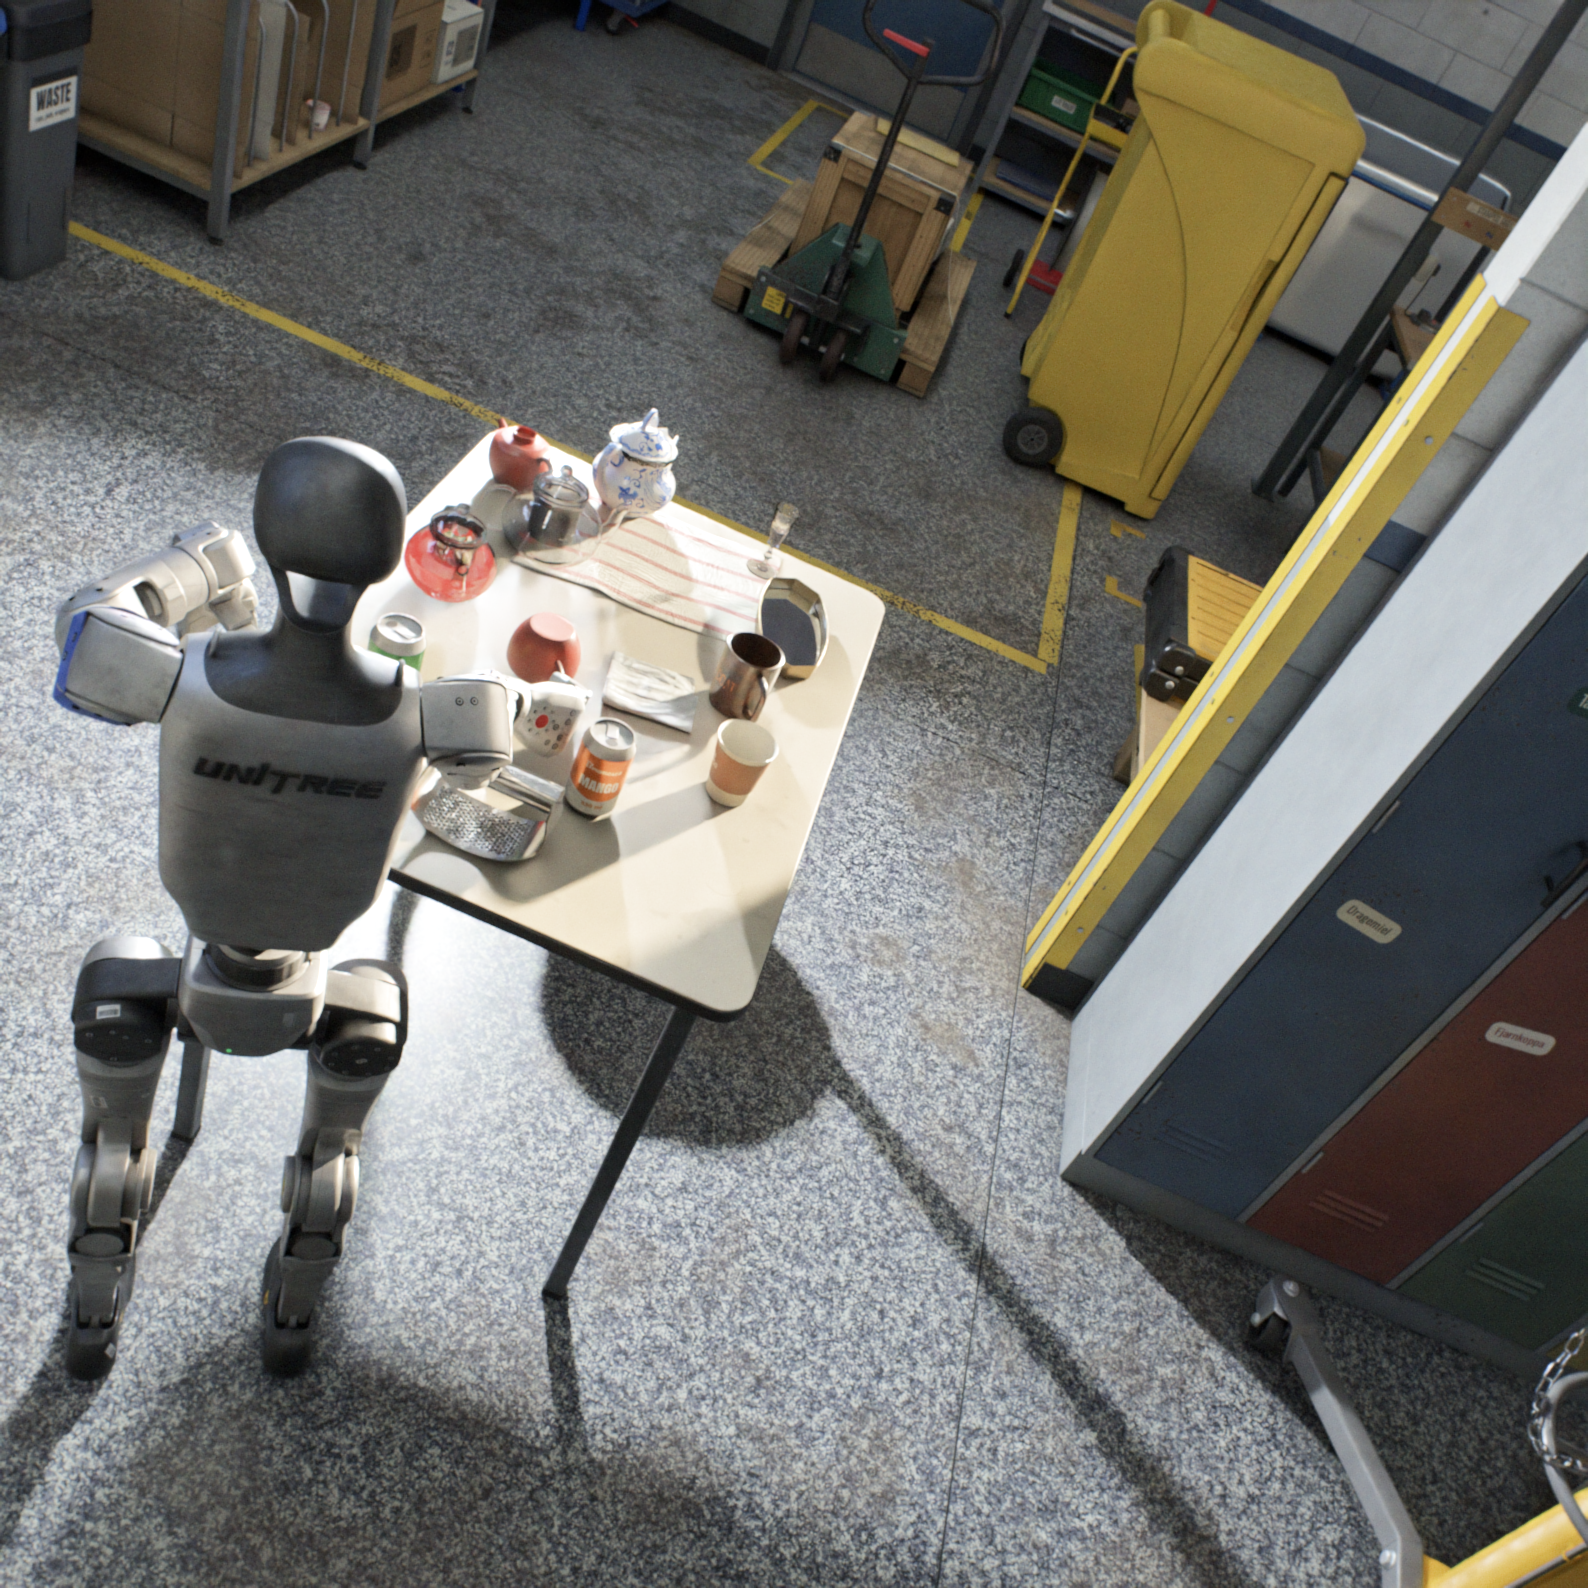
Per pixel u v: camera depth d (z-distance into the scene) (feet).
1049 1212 8.314
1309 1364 7.794
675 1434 6.584
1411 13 21.610
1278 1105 7.746
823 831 10.087
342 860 4.072
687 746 6.256
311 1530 5.772
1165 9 15.114
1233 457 18.419
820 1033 8.693
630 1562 6.113
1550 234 6.356
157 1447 5.792
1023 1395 7.377
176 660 3.702
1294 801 7.462
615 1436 6.480
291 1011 4.548
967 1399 7.246
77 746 8.268
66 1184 6.428
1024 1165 8.506
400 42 15.114
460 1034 7.762
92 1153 5.217
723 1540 6.316
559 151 17.826
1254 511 17.328
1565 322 6.542
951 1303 7.626
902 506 14.136
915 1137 8.366
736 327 15.850
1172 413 15.228
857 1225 7.775
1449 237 21.638
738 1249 7.406
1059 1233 8.228
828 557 12.895
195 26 12.283
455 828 5.393
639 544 7.293
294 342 12.327
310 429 11.454
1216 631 10.121
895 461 14.816
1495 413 6.840
